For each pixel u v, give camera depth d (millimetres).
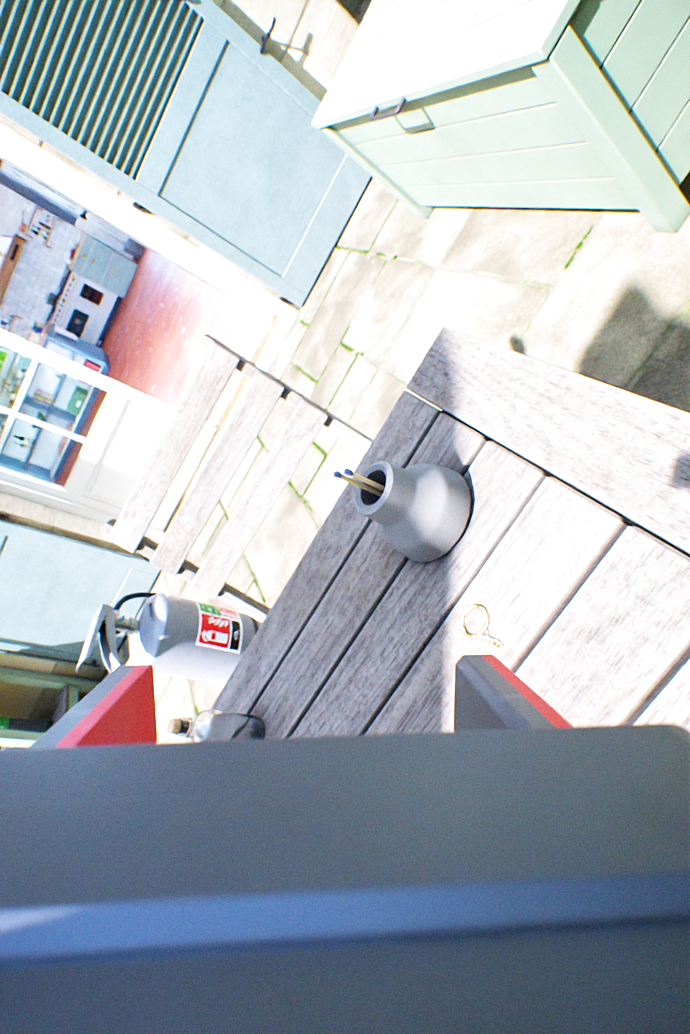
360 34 1800
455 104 1320
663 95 1107
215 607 1496
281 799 53
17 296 9401
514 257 1683
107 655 1298
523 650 385
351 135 1868
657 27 1039
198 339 4442
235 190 2528
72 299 9194
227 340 3793
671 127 1151
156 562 1061
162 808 52
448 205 1956
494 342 1628
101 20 2091
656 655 315
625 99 1080
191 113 2328
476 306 1751
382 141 1767
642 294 1279
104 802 53
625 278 1332
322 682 550
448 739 63
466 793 54
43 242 9049
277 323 3117
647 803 52
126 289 9491
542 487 414
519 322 1572
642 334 1245
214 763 59
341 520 613
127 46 2154
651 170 1156
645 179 1161
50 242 9232
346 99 1695
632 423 373
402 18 1538
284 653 619
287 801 53
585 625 354
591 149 1180
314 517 2120
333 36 2439
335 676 535
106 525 1057
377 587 528
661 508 339
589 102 1037
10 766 58
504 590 411
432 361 576
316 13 2378
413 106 1444
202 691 2376
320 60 2462
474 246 1865
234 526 1031
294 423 964
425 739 63
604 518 367
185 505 1022
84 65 2131
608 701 327
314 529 2084
